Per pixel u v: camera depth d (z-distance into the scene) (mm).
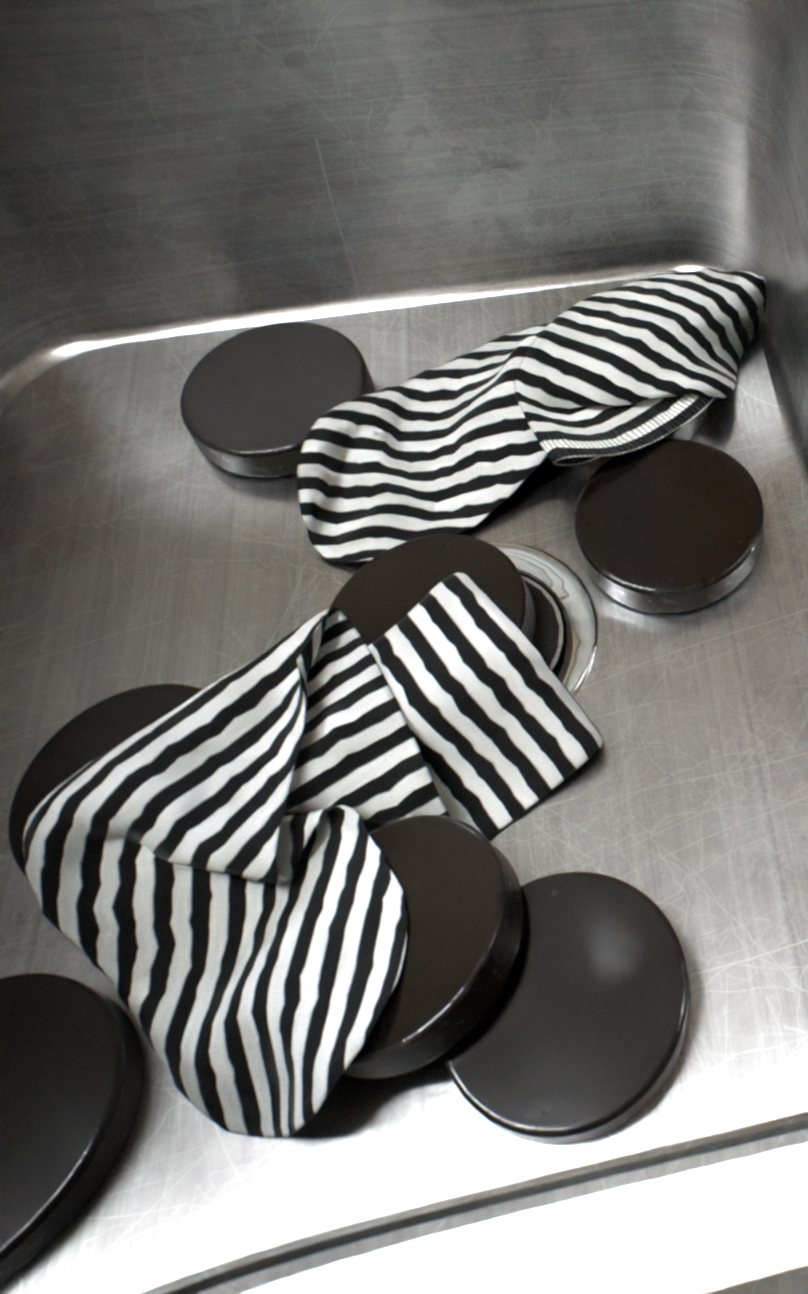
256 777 384
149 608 453
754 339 547
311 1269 187
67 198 484
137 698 412
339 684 409
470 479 481
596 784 415
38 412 509
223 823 371
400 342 539
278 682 408
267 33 451
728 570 450
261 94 469
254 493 486
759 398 526
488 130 502
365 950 351
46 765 396
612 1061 347
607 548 455
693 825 407
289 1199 339
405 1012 337
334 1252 189
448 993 337
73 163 473
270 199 504
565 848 401
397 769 393
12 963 375
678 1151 200
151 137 472
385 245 533
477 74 482
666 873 397
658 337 497
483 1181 342
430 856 371
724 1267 188
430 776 393
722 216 548
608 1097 341
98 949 369
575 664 441
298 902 370
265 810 374
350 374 504
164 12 438
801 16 426
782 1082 360
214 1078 348
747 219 539
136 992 365
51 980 356
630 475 476
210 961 370
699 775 418
